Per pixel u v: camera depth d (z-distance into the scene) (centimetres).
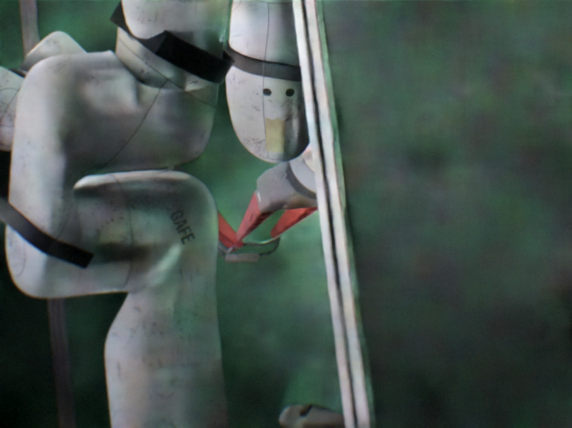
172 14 117.1
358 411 103.3
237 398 218.4
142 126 118.5
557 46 131.7
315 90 107.1
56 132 116.0
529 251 121.3
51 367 239.5
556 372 120.8
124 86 118.3
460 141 116.8
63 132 116.0
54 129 116.0
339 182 104.8
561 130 129.3
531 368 118.0
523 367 117.2
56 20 246.7
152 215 123.1
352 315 103.5
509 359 115.9
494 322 115.3
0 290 234.8
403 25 114.0
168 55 117.8
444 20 118.5
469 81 119.5
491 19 124.1
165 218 123.5
